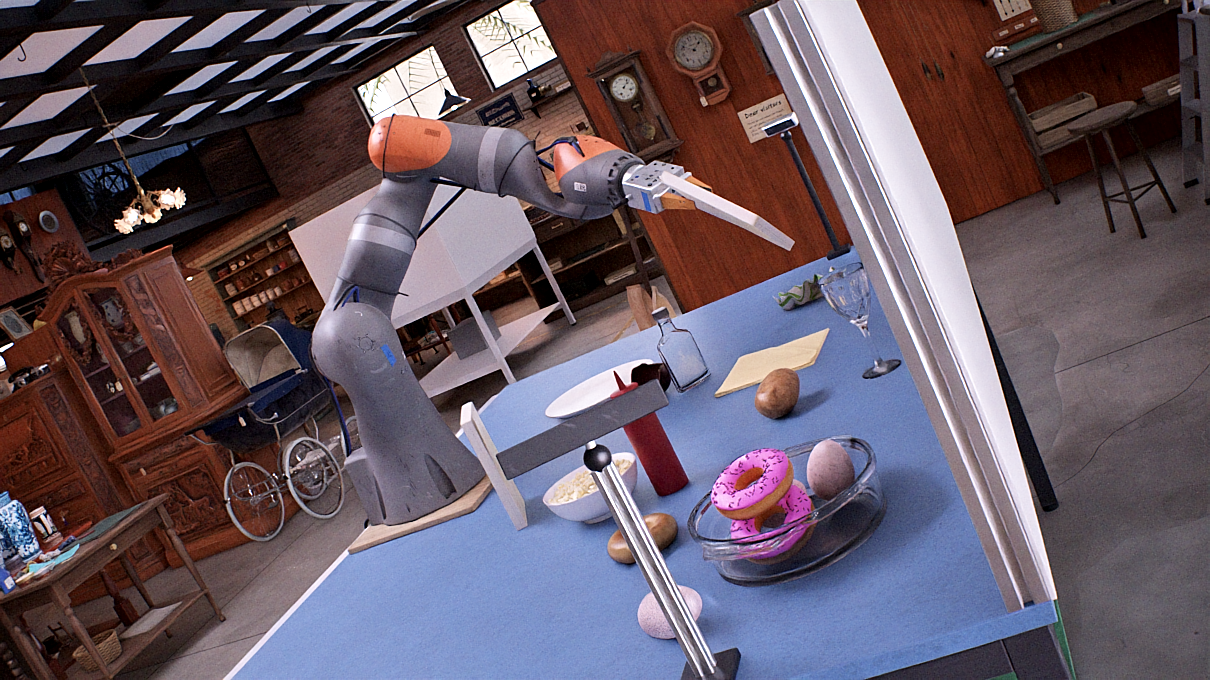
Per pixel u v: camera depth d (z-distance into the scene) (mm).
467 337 8651
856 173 873
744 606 1217
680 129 6600
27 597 4717
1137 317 3712
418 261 7695
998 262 5184
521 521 1847
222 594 6061
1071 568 2492
